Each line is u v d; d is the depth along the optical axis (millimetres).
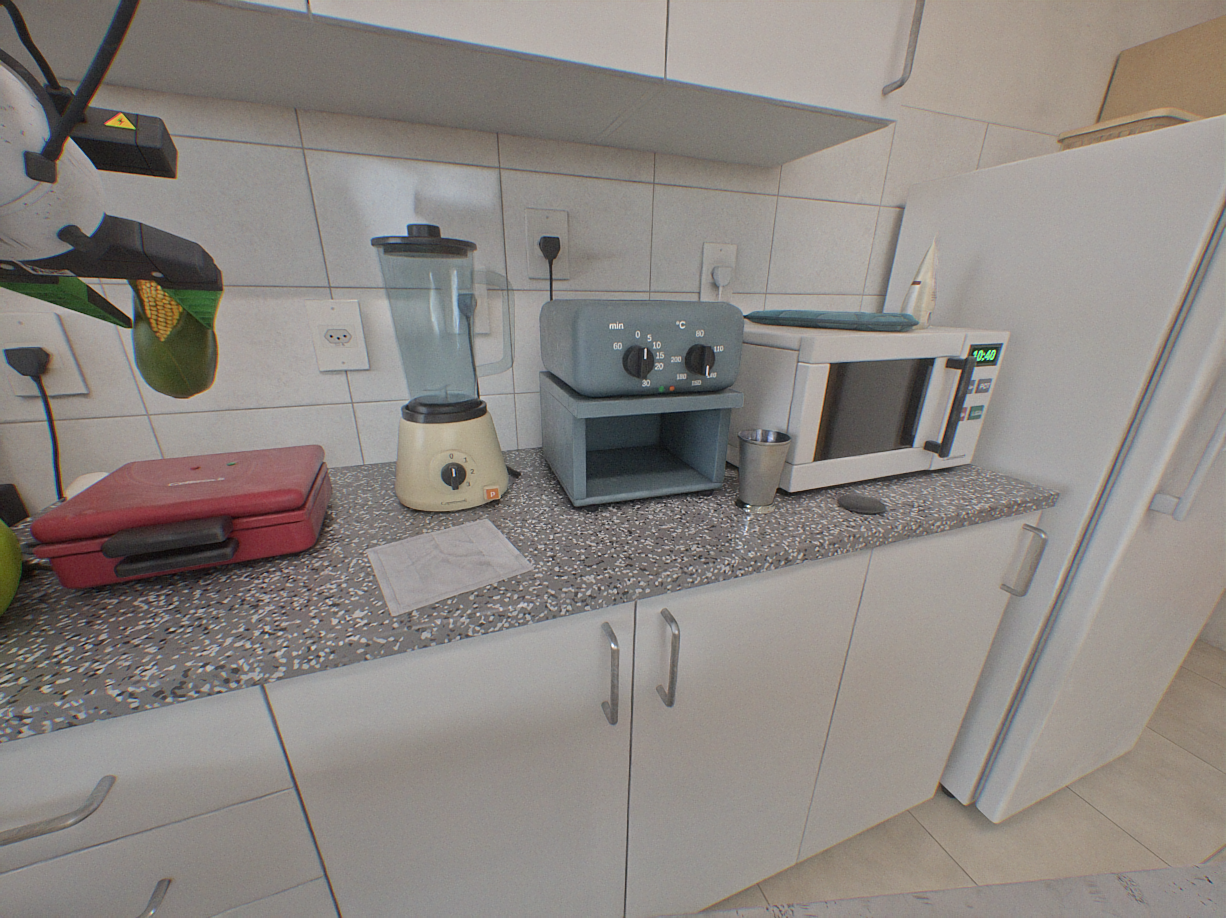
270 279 758
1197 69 1093
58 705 376
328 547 605
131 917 478
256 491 544
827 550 643
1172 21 1242
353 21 476
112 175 657
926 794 1085
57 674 401
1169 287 718
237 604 493
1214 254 676
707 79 610
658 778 708
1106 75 1226
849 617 739
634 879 778
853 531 662
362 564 568
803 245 1077
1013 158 1204
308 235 756
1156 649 1036
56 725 380
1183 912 306
